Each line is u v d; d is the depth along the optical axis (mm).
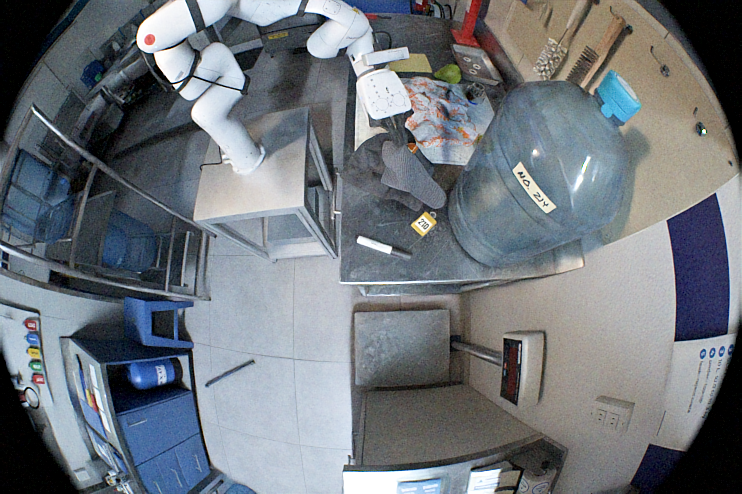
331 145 1644
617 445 169
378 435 670
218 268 1444
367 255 584
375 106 473
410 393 1107
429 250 584
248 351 1315
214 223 789
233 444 1132
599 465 184
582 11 209
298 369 1292
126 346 877
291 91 1808
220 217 710
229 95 483
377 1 1434
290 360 1305
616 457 149
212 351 1308
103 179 1732
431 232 595
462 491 407
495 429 590
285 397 1245
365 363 1213
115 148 1847
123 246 1215
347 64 1886
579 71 288
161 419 768
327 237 1115
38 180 721
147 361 901
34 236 427
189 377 1156
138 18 1002
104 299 864
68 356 439
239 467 1076
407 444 595
